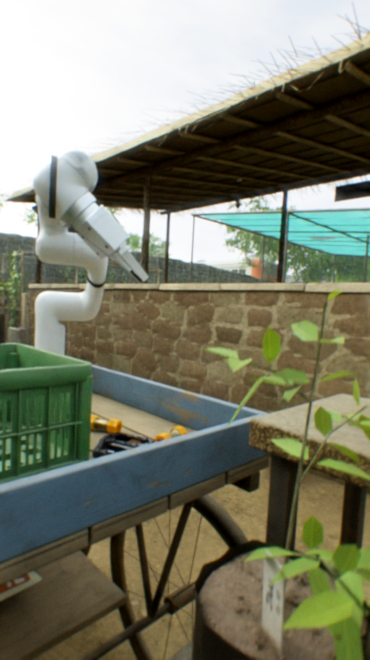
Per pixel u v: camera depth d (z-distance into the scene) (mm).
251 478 688
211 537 1758
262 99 2475
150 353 3623
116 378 1053
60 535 436
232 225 11632
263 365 2741
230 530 842
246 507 2044
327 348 2404
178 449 555
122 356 3972
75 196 723
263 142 3429
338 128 3130
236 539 830
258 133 2824
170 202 6581
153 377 3607
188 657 456
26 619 851
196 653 288
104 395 1096
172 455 548
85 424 597
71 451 592
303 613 181
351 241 12106
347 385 2314
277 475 520
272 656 255
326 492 2252
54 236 936
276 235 12540
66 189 716
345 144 3624
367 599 1428
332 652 260
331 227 9841
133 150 3401
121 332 3972
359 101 2316
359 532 698
